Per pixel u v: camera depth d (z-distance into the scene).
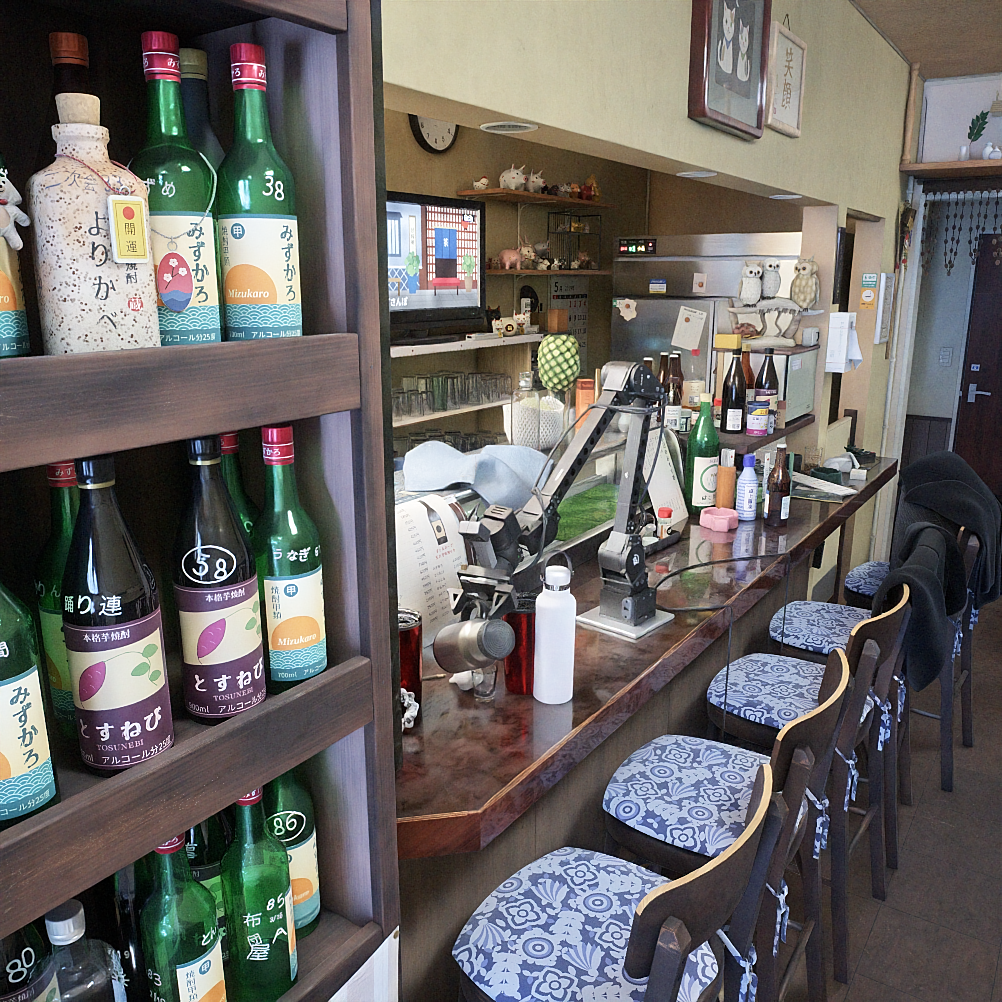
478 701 1.602
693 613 2.021
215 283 0.805
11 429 0.610
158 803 0.760
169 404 0.714
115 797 0.723
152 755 0.788
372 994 1.059
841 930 2.126
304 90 0.865
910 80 3.913
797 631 2.638
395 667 1.330
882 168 3.740
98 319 0.692
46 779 0.708
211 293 0.800
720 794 1.805
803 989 2.130
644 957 1.124
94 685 0.753
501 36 1.420
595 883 1.540
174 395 0.717
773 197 2.941
